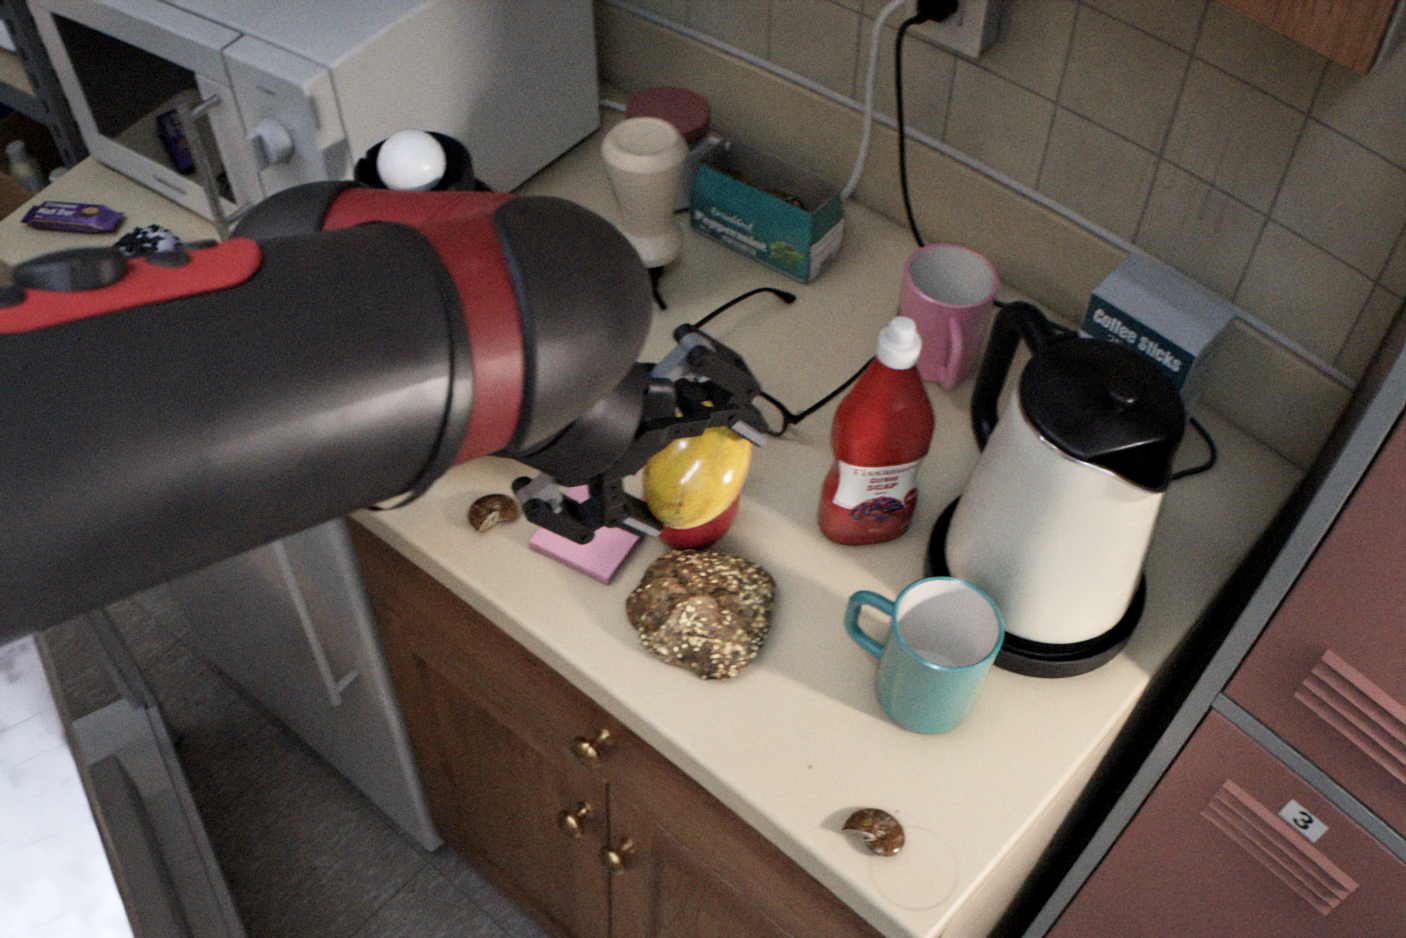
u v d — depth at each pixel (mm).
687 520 749
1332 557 710
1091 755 951
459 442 405
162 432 330
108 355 322
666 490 740
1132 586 890
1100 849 1142
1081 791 1114
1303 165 783
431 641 1341
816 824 955
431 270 376
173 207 1364
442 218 453
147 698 2033
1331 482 673
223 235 1226
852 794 957
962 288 1046
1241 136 808
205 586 1843
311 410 356
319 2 1039
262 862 2071
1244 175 831
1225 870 1007
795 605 1025
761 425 707
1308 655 781
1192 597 953
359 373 362
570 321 413
